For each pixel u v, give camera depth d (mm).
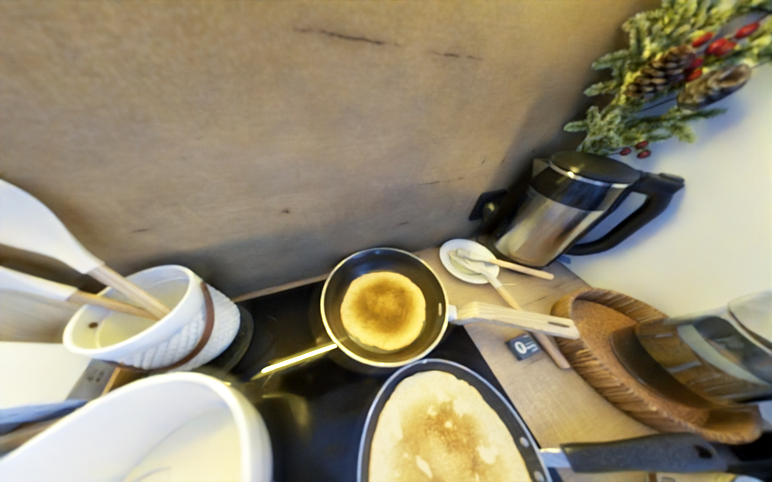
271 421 270
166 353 243
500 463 245
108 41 146
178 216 254
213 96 185
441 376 309
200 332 267
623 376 323
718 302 309
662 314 359
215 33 160
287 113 214
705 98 236
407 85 232
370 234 407
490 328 380
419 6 188
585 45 269
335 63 197
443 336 362
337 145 256
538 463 237
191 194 240
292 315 381
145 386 183
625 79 295
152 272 274
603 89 312
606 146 349
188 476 207
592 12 242
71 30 138
